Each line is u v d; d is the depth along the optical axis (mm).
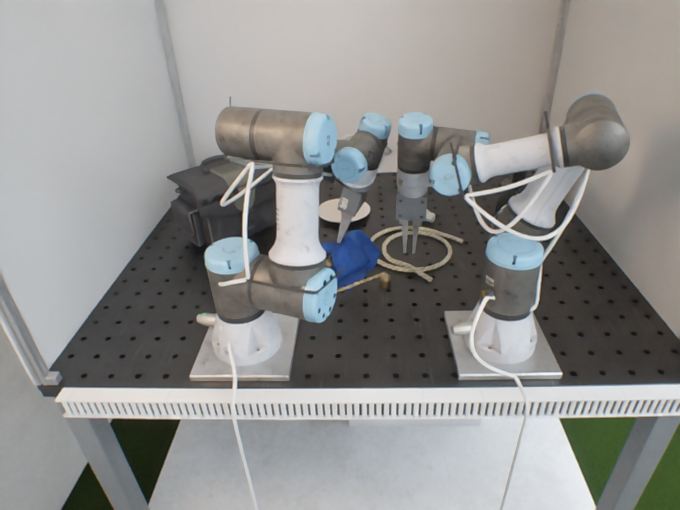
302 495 1259
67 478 1523
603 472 1533
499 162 720
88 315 1013
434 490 1257
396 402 793
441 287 1056
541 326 934
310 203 705
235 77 1479
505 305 790
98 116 1061
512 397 790
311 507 1230
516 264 746
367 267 1133
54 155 905
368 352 891
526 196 834
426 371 844
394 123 1543
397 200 951
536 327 910
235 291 778
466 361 841
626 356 855
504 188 718
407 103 1508
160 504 1247
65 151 939
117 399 816
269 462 1347
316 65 1454
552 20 1367
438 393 804
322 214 1352
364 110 1523
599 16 1159
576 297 1008
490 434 1399
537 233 839
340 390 818
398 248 1204
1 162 767
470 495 1241
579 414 800
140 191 1263
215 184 1150
